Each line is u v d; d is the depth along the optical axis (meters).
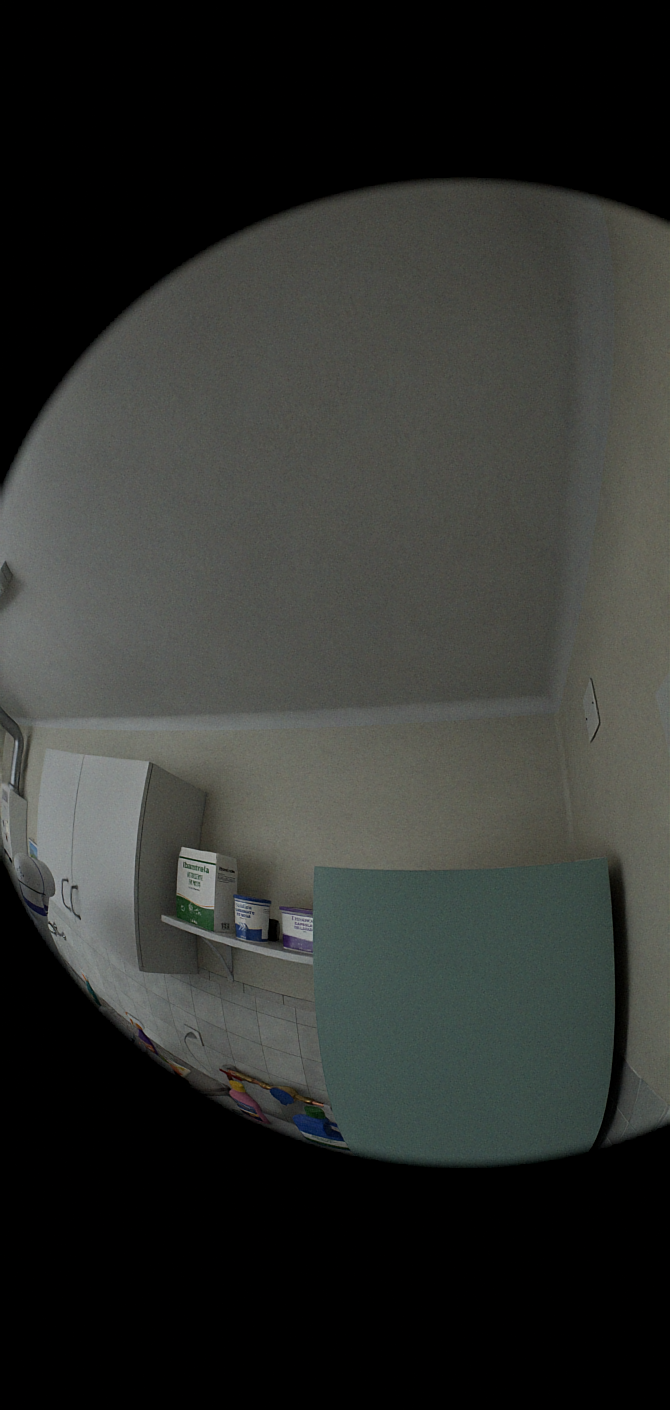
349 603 0.895
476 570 0.824
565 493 0.660
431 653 1.075
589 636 0.803
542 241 0.269
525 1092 0.378
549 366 0.459
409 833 1.137
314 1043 0.772
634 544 0.491
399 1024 0.478
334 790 1.225
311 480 0.616
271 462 0.573
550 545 0.767
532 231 0.253
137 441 0.459
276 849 1.131
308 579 0.821
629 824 0.583
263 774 1.271
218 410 0.465
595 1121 0.293
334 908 0.595
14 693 1.229
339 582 0.836
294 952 0.776
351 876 0.625
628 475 0.466
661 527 0.399
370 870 0.629
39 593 0.692
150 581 0.765
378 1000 0.504
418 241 0.273
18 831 0.992
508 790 1.178
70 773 0.963
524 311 0.382
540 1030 0.455
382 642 1.026
